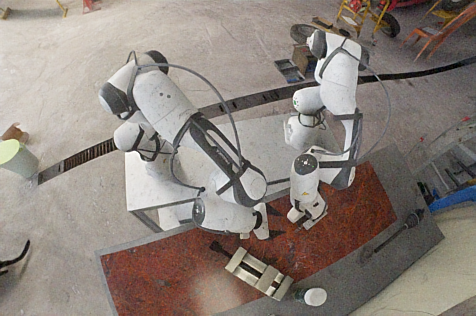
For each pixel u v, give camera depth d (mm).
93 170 2036
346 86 584
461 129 2480
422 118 2525
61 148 2152
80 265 1600
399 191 1078
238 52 2850
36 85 2748
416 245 929
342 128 2320
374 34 3609
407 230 972
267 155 1218
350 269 903
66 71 2867
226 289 871
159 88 490
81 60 2974
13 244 1618
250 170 570
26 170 1876
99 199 1905
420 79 2992
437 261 761
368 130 2329
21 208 1789
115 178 2006
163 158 1030
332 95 610
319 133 1292
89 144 2174
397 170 1139
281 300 852
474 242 783
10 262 1448
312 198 710
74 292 1471
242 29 3160
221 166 537
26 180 1946
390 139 2293
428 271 723
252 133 1278
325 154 639
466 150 1170
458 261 691
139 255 919
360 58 607
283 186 1737
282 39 3058
